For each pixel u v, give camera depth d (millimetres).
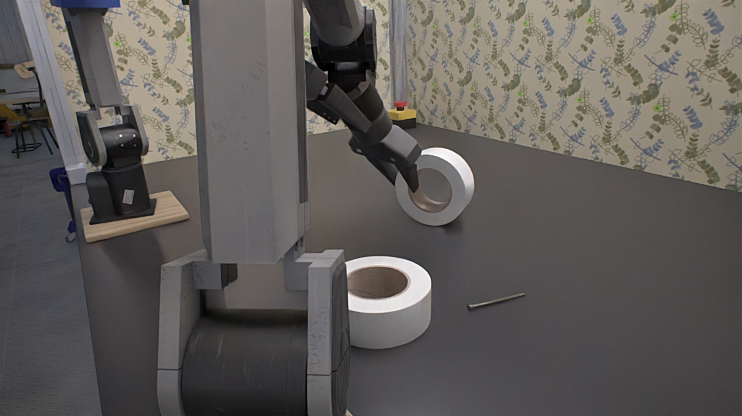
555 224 700
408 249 646
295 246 221
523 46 1081
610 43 911
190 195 909
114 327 504
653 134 884
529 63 1078
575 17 959
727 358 415
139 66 1088
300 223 219
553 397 382
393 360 433
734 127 773
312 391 203
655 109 870
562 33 991
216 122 205
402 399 387
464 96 1278
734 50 748
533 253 617
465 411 372
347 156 1129
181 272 214
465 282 557
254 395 207
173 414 214
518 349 439
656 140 882
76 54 699
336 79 544
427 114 1429
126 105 768
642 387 387
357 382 408
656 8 829
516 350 438
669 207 740
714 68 777
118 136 744
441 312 501
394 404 383
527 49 1074
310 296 206
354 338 452
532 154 1067
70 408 1395
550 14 1004
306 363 207
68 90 1026
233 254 210
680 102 832
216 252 211
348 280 502
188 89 1161
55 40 988
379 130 604
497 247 639
